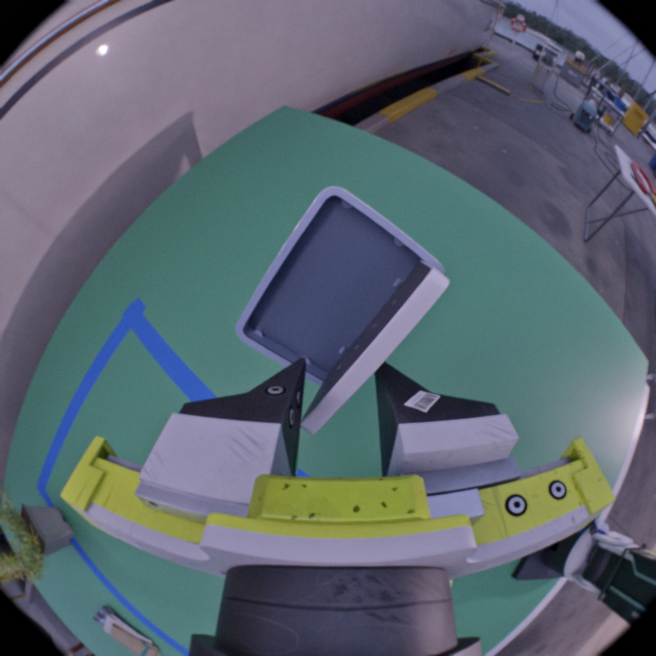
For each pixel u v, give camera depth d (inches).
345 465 11.96
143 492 2.12
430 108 75.28
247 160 17.94
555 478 2.40
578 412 11.91
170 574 9.68
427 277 3.71
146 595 8.80
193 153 32.29
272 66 27.95
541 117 81.87
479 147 68.27
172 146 27.71
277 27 21.26
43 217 16.69
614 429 11.19
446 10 33.79
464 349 13.39
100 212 24.82
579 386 12.38
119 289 15.08
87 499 2.03
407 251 5.89
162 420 12.63
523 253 15.09
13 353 20.02
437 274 3.71
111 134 18.23
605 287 53.21
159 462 2.46
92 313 14.67
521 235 15.52
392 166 17.28
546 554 8.51
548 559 8.14
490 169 64.92
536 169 66.57
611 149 83.52
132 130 20.32
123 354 13.75
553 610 25.90
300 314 6.53
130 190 27.13
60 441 11.89
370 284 6.22
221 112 29.54
